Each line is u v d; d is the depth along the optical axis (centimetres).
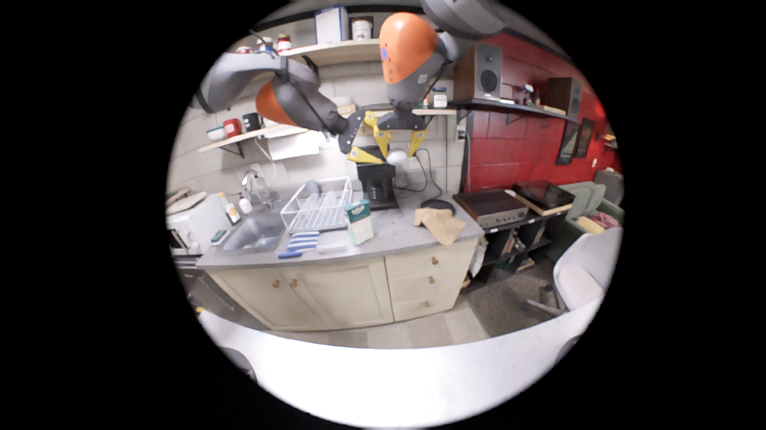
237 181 89.9
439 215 67.5
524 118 102.2
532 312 99.8
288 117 32.8
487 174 122.0
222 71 17.6
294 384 20.7
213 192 88.6
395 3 55.9
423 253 68.2
